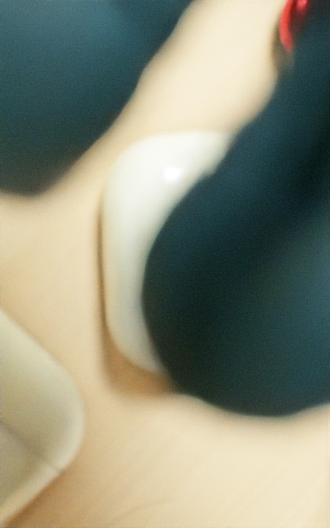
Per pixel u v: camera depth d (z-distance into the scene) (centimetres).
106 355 14.7
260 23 13.7
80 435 12.9
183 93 13.5
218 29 13.4
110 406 15.1
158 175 11.8
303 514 18.4
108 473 15.6
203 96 13.7
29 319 13.8
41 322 13.9
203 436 16.3
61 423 12.4
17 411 11.8
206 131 12.8
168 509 16.6
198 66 13.5
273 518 18.0
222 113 14.0
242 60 13.8
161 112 13.5
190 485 16.6
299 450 17.6
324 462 18.1
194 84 13.6
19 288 13.5
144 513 16.4
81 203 13.4
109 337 14.6
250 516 17.7
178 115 13.6
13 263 13.3
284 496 17.9
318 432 17.7
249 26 13.6
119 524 16.2
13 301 13.5
